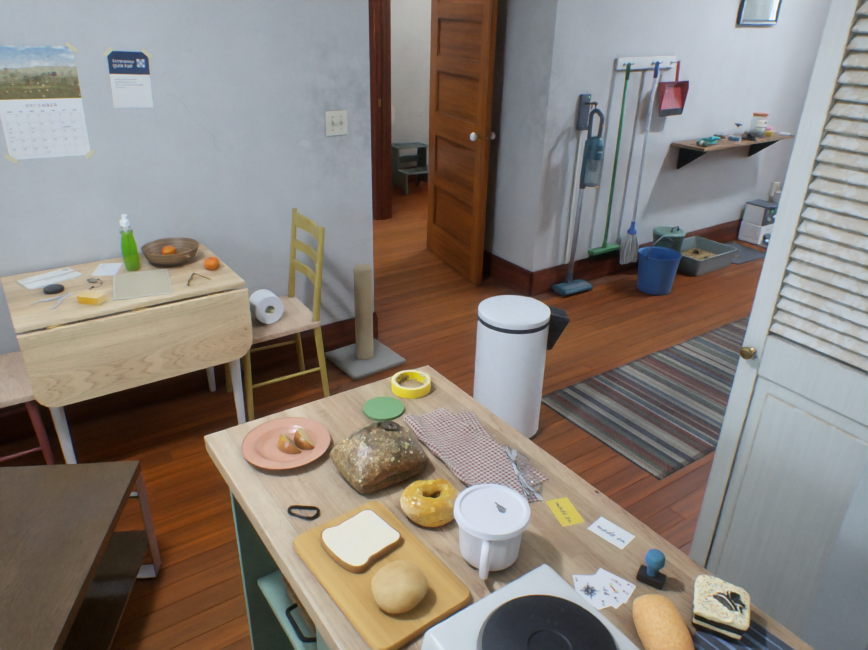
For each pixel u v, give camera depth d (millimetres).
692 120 4739
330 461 1346
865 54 1336
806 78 5366
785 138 5022
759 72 4977
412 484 1223
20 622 1536
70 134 2589
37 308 2373
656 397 3313
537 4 3803
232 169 3001
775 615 1800
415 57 6666
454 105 4460
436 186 4911
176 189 2895
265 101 2971
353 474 1247
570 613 939
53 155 2583
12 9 2347
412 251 5198
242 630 2047
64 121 2561
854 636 1422
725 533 1889
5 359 2622
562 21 3748
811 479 1623
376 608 1005
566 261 4517
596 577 1084
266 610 1650
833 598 1442
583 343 3838
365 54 3156
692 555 2002
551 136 4028
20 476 2000
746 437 1760
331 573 1065
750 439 1751
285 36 2915
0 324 2700
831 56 1373
